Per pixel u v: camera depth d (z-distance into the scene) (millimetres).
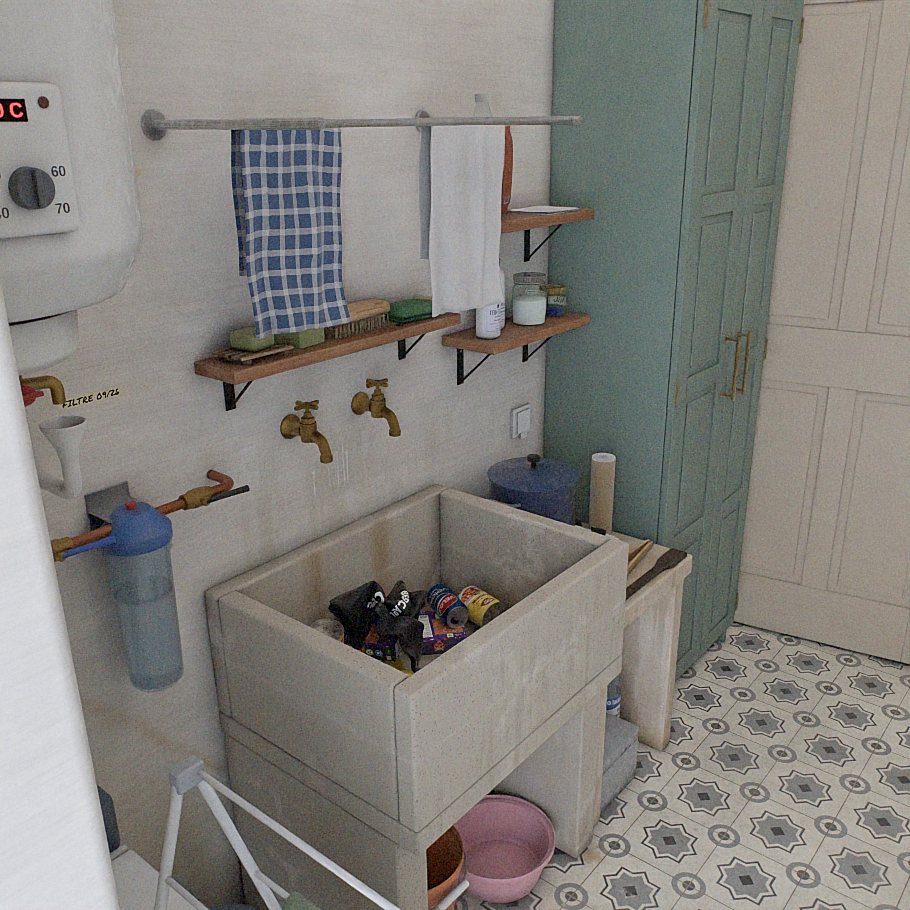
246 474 1759
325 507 1953
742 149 2280
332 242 1602
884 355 2680
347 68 1736
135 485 1569
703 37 1993
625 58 2118
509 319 2299
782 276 2754
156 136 1451
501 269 2153
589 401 2457
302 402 1771
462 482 2331
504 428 2429
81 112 908
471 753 1588
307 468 1885
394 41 1816
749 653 3022
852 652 3022
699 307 2290
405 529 2114
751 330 2605
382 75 1811
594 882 2122
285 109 1644
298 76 1651
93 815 502
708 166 2156
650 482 2405
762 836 2253
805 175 2634
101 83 938
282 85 1628
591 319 2379
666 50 2051
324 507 1950
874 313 2665
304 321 1581
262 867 1903
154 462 1589
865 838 2243
